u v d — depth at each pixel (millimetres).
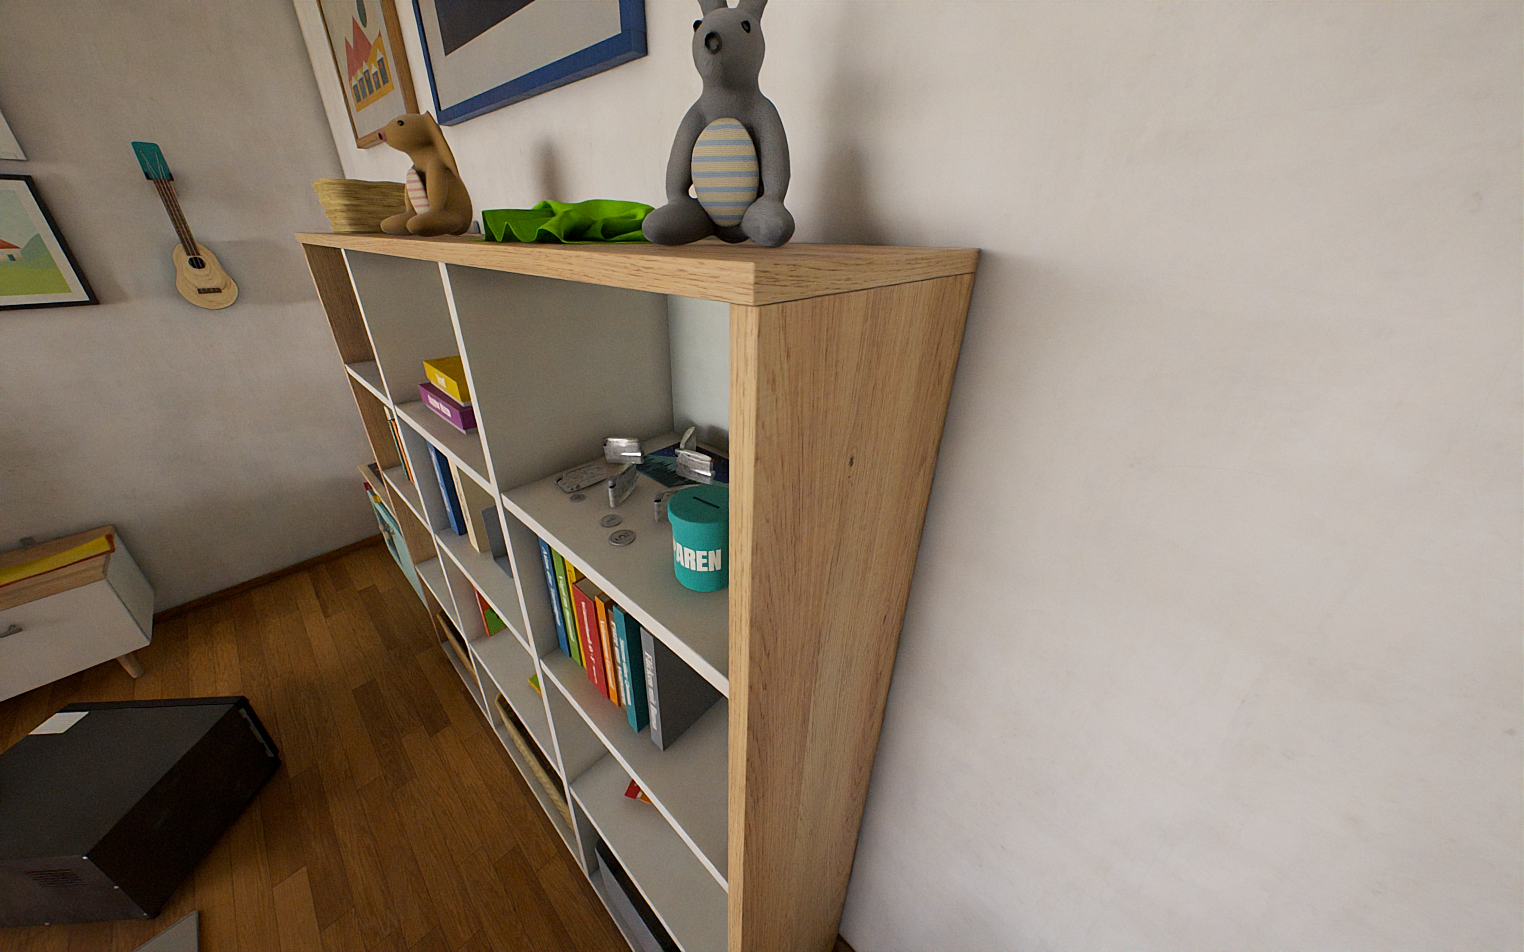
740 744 413
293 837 1264
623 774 994
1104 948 614
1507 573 317
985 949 764
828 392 332
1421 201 297
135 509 1813
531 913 1128
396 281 955
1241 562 407
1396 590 352
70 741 1195
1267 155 332
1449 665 346
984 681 615
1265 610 406
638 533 593
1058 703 556
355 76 1463
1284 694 414
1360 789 399
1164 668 471
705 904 803
